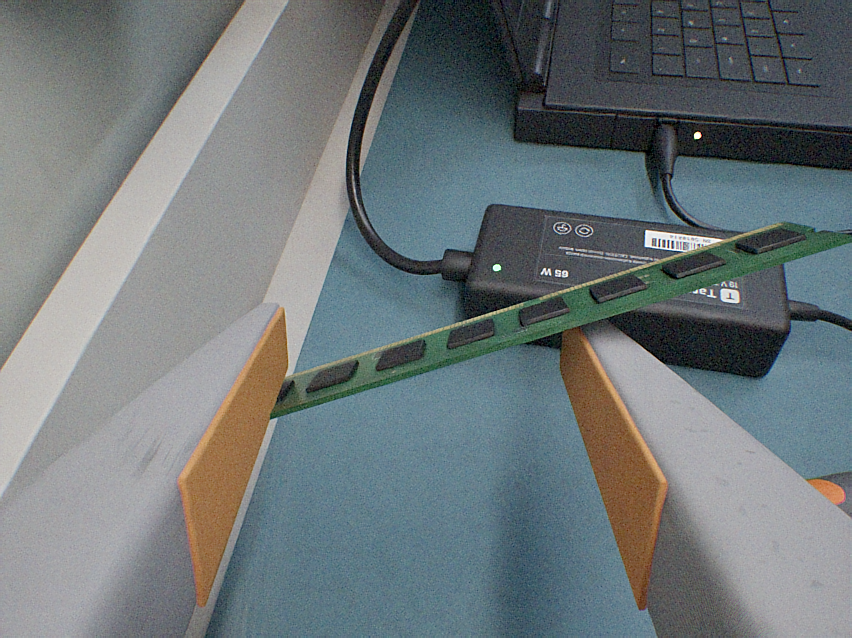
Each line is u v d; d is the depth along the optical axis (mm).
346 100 377
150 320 202
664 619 97
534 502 225
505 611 204
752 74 330
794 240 141
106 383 183
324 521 224
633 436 110
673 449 103
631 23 363
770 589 75
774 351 237
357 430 245
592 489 227
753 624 72
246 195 261
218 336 143
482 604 205
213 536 109
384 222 311
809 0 374
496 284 246
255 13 277
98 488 92
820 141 310
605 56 345
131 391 195
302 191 322
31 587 74
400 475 233
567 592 206
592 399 136
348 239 306
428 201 319
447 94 373
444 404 250
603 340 144
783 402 244
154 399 116
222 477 114
